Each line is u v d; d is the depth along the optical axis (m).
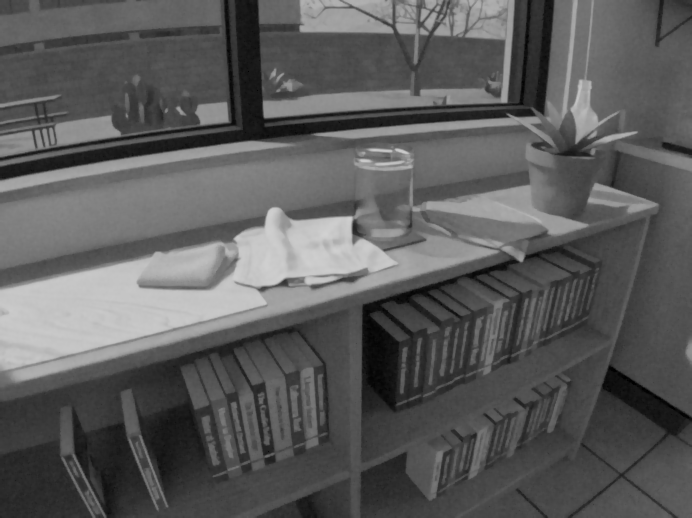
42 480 0.714
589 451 1.356
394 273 0.665
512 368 1.036
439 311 0.905
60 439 0.596
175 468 0.772
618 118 1.340
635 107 1.369
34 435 0.780
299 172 0.887
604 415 1.497
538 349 1.099
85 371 0.468
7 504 0.655
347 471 0.782
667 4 1.279
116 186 0.728
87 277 0.643
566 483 1.251
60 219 0.699
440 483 1.113
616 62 1.241
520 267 1.087
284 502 0.733
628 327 1.477
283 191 0.886
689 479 1.205
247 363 0.760
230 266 0.679
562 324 1.117
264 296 0.605
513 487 1.232
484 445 1.157
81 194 0.703
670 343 1.340
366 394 0.966
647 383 1.438
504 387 0.978
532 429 1.264
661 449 1.330
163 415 0.893
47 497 0.683
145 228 0.779
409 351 0.861
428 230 0.813
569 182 0.840
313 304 0.590
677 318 1.306
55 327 0.522
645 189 1.327
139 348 0.496
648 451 1.332
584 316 1.166
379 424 0.886
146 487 0.729
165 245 0.755
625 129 1.349
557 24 1.150
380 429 0.874
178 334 0.523
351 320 0.646
